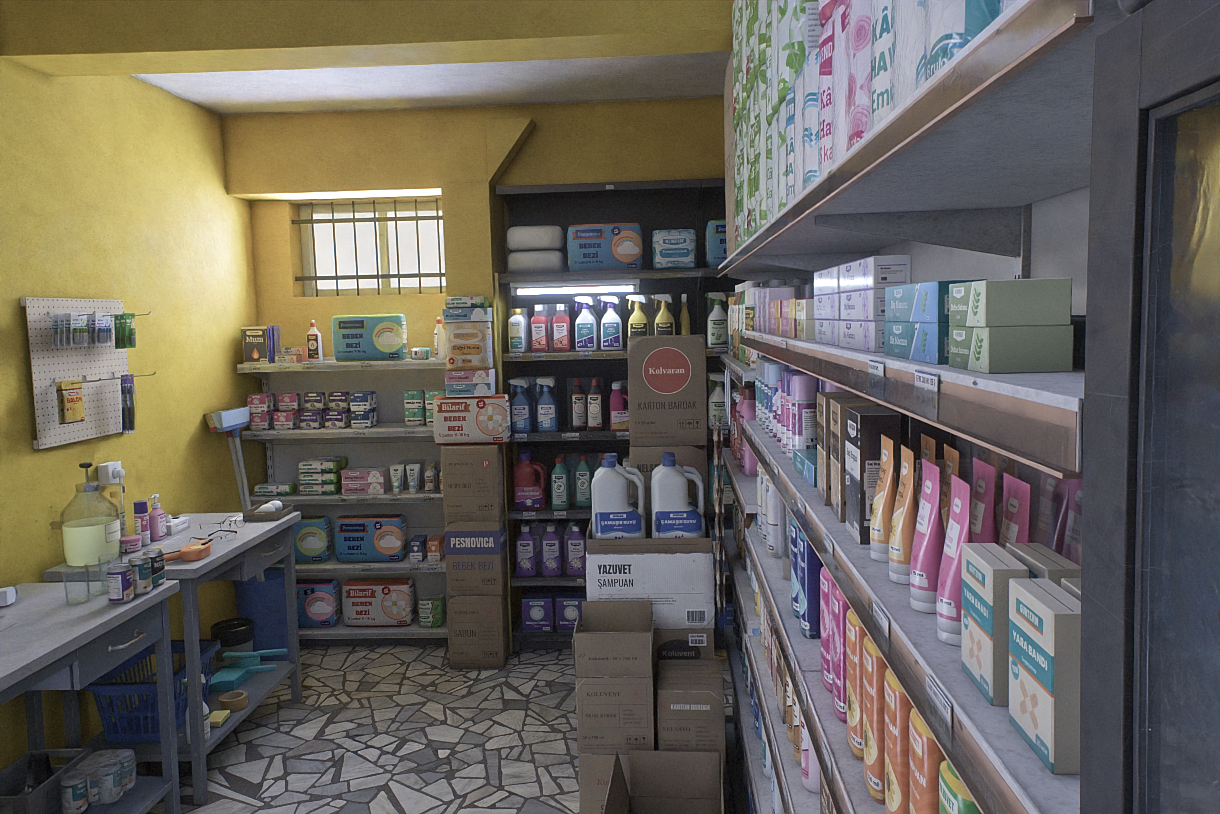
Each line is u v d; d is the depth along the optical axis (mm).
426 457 4870
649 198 4669
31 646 2464
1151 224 371
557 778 3335
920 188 1131
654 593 3057
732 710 3503
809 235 1788
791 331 1667
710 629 3060
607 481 3054
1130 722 395
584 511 4492
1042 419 497
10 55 3069
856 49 1073
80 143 3468
